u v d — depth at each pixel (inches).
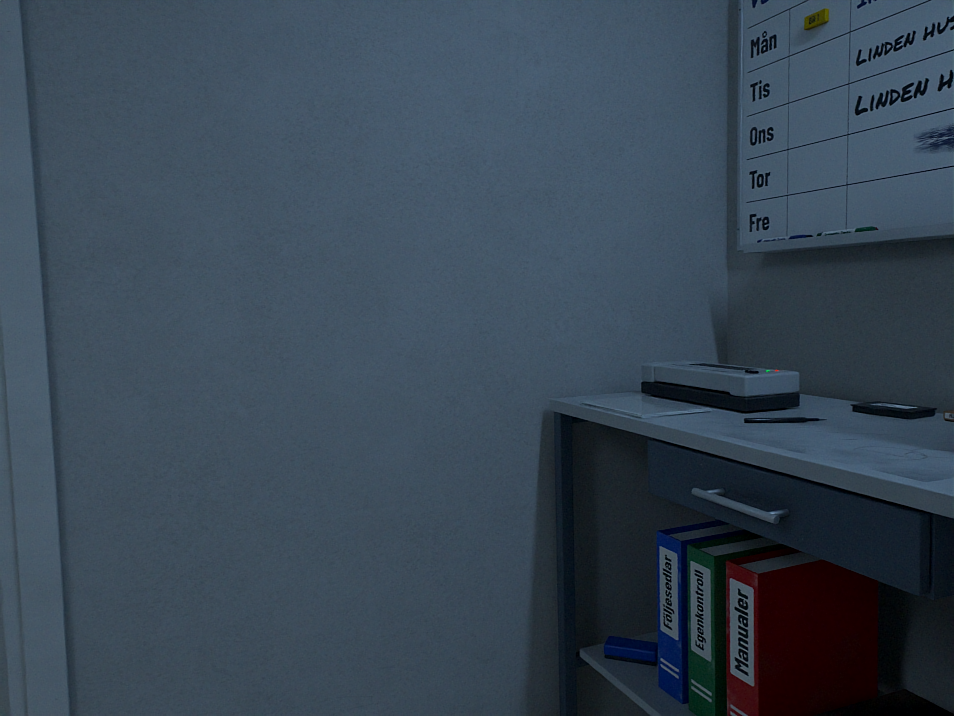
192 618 57.30
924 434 46.39
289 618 60.08
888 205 57.40
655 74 69.77
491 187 64.32
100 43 52.67
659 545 59.43
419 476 63.47
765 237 68.88
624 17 68.16
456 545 65.14
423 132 61.76
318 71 58.31
